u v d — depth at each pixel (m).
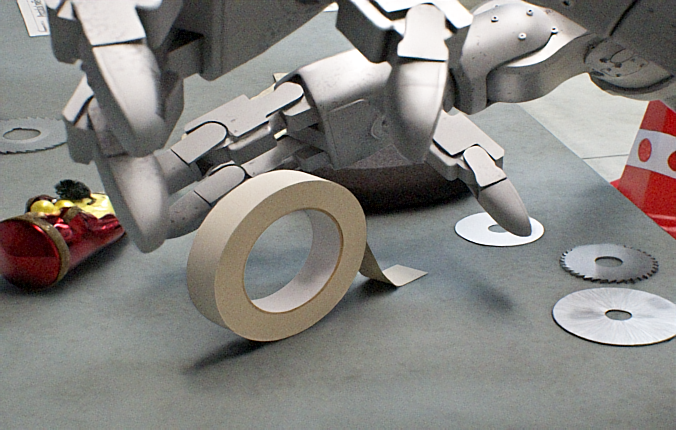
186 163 0.620
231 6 0.398
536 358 0.605
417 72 0.373
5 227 0.666
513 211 0.624
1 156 0.865
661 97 0.745
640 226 0.742
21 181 0.823
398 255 0.712
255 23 0.415
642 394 0.574
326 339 0.625
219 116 0.627
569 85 3.389
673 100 0.776
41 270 0.663
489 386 0.582
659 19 0.410
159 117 0.326
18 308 0.661
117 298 0.669
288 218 0.761
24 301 0.668
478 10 0.666
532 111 3.201
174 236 0.678
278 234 0.740
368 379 0.590
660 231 0.735
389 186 0.754
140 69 0.329
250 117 0.625
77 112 0.387
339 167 0.694
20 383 0.592
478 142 0.640
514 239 0.727
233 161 0.639
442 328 0.633
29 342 0.627
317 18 1.185
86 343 0.625
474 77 0.646
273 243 0.729
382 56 0.397
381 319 0.643
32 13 1.215
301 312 0.626
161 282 0.685
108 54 0.330
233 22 0.406
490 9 0.661
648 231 0.736
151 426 0.556
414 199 0.765
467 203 0.778
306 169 0.694
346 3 0.394
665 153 2.435
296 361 0.606
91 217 0.687
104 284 0.684
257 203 0.576
